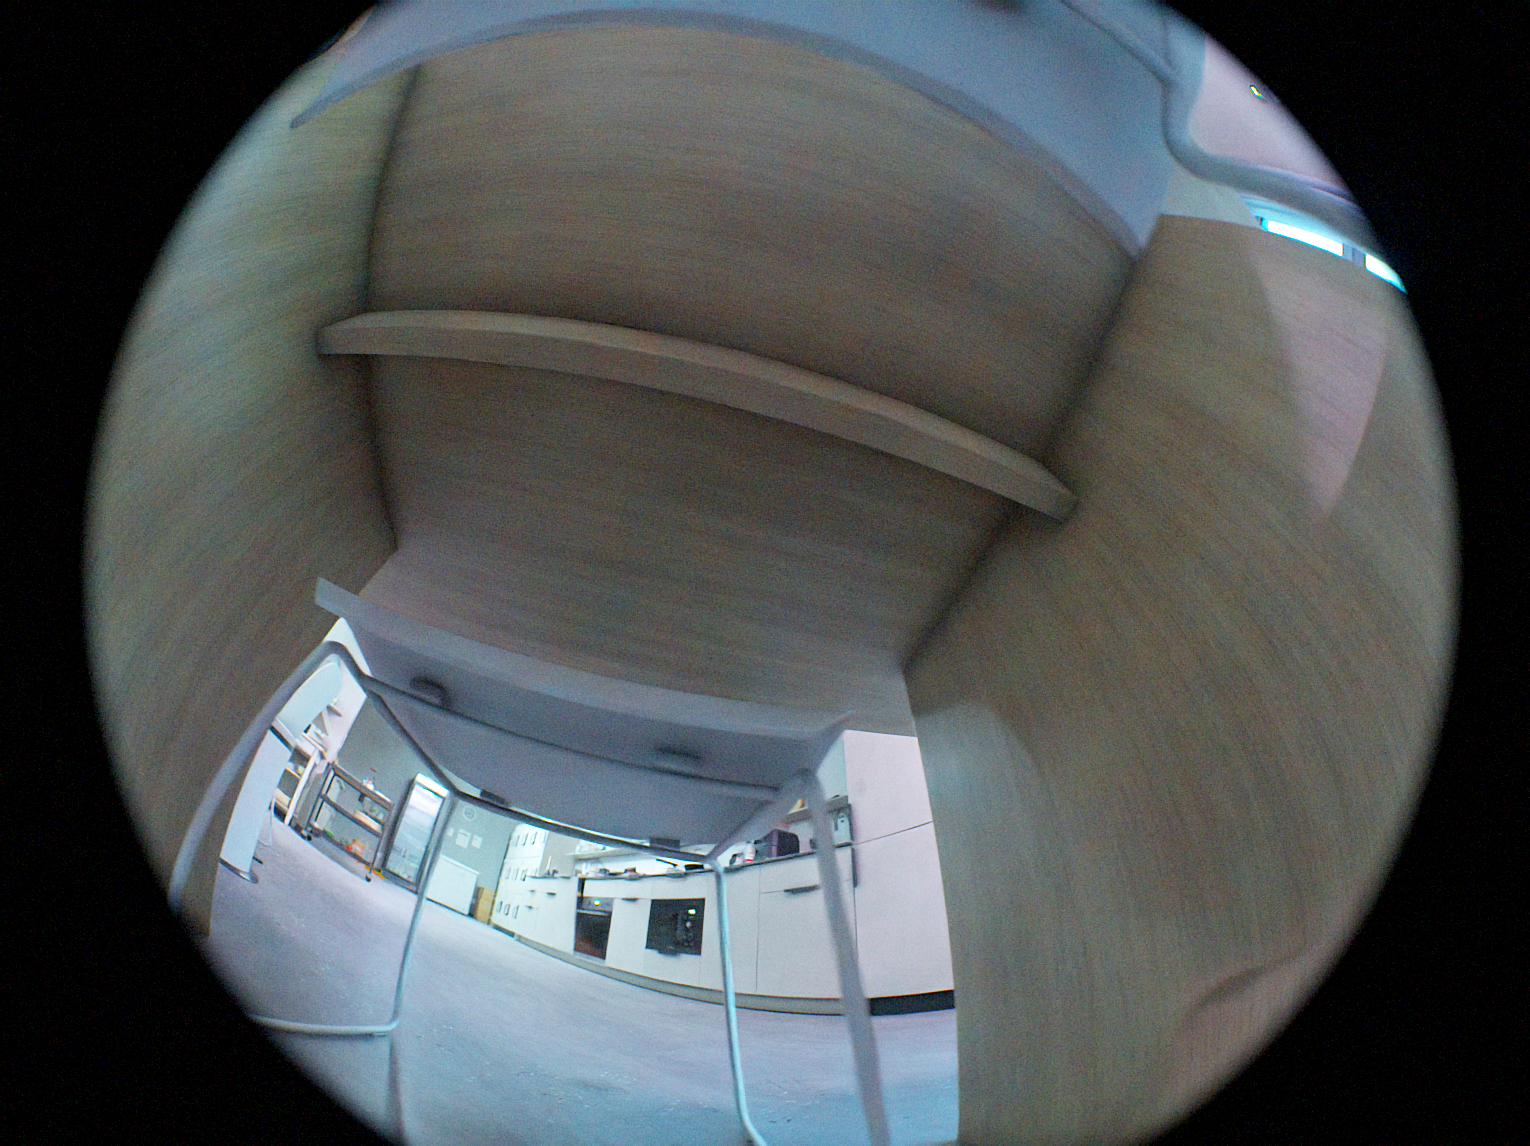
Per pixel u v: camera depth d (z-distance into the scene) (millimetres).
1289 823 78
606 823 406
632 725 292
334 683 974
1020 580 438
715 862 438
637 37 155
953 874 384
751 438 435
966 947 307
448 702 282
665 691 253
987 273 313
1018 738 375
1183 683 209
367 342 256
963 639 523
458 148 203
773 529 504
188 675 108
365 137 118
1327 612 95
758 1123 215
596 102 205
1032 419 403
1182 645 218
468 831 5261
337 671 965
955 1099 216
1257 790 116
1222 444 194
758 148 252
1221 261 151
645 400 408
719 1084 368
